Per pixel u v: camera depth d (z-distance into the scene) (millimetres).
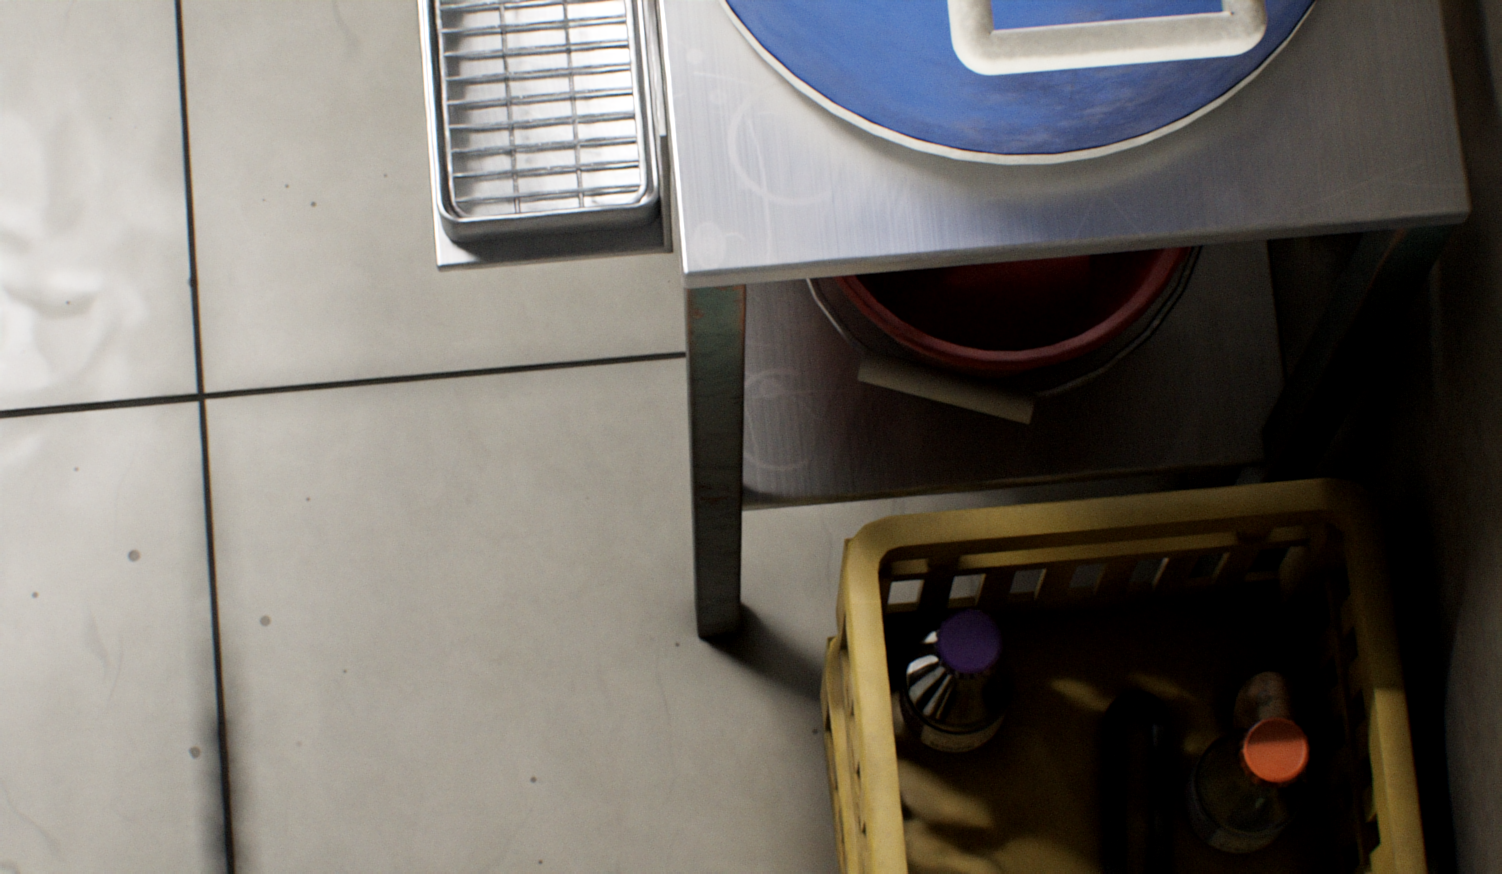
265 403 2579
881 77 1694
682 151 1780
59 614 2548
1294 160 1779
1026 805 2252
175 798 2520
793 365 2259
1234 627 2276
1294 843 2247
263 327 2591
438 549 2557
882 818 2013
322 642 2543
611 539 2559
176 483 2567
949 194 1775
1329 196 1775
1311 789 2254
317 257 2602
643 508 2563
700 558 2320
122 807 2519
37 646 2543
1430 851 2114
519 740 2529
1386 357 2121
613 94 1983
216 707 2534
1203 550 2136
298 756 2526
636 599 2550
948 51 1637
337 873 2509
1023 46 1509
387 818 2517
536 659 2541
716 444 2066
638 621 2546
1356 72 1788
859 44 1670
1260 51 1734
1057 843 2247
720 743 2528
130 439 2574
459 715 2532
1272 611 2278
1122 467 2245
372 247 2603
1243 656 2272
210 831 2515
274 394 2581
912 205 1774
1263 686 2222
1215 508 2050
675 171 1778
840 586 2169
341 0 2643
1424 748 2107
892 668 2271
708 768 2524
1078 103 1687
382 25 2639
